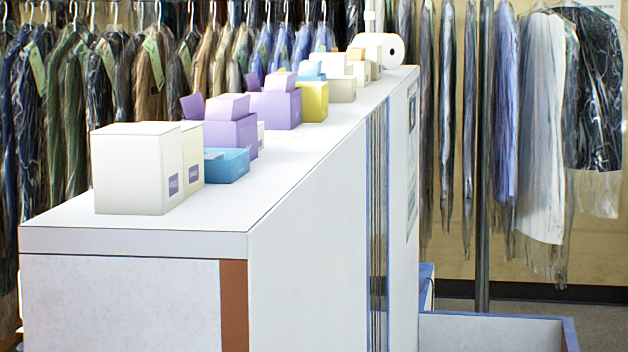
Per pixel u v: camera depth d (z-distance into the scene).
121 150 0.732
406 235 1.888
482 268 4.548
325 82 1.298
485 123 4.447
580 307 5.268
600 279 5.287
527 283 5.351
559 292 5.330
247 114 0.973
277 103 1.170
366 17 2.109
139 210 0.737
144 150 0.729
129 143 0.730
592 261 5.279
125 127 0.758
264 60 3.364
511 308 5.256
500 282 5.375
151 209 0.736
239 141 0.923
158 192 0.733
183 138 0.789
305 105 1.239
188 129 0.799
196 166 0.818
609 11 5.064
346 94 1.443
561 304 5.318
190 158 0.804
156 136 0.726
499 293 5.385
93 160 0.737
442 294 5.438
